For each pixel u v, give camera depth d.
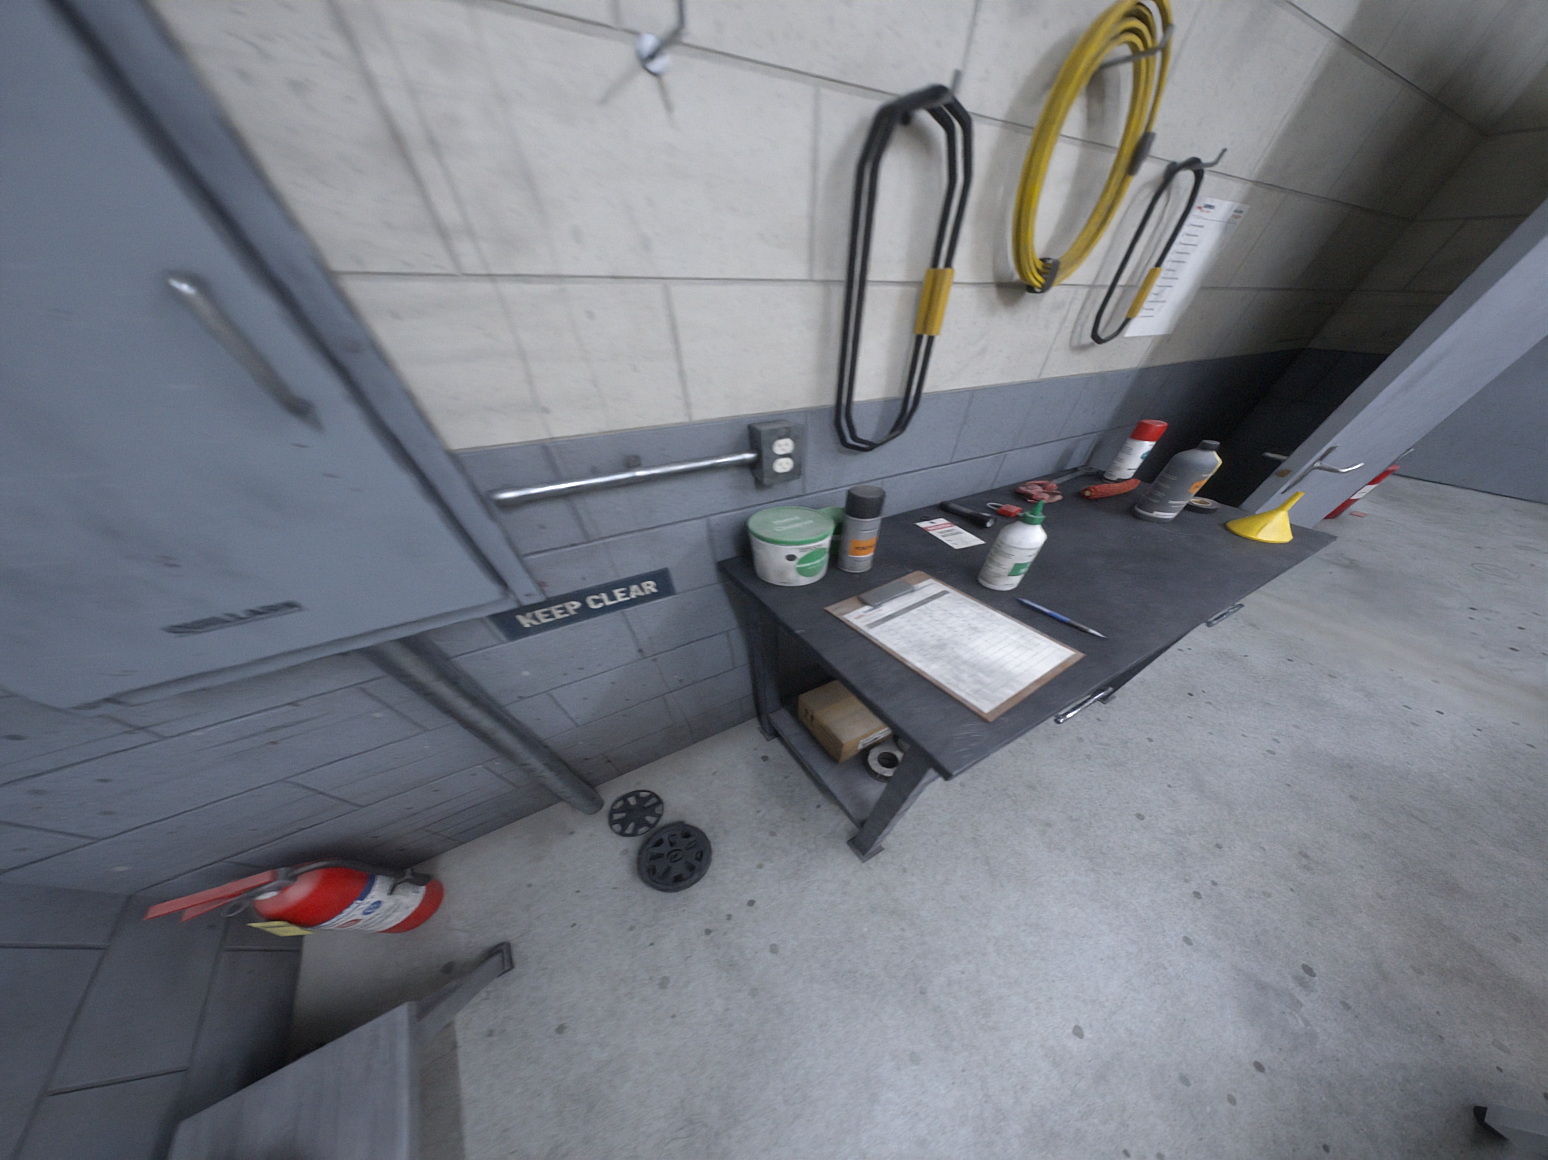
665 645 0.990
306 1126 0.608
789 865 1.122
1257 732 1.477
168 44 0.236
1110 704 1.567
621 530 0.724
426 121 0.362
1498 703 1.595
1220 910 1.053
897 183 0.566
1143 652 0.660
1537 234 0.705
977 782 1.315
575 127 0.402
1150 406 1.332
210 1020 0.760
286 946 0.941
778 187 0.508
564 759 1.109
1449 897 1.082
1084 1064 0.842
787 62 0.440
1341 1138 0.773
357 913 0.852
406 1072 0.651
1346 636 1.891
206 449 0.322
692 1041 0.861
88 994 0.647
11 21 0.199
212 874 0.807
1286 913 1.050
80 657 0.370
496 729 0.793
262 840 0.809
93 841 0.652
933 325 0.682
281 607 0.418
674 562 0.830
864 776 1.140
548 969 0.947
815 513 0.778
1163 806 1.262
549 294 0.474
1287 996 0.927
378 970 0.942
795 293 0.598
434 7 0.329
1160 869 1.126
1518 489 3.151
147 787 0.635
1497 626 1.961
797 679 1.452
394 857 1.045
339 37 0.319
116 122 0.226
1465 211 1.259
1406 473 3.503
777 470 0.733
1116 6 0.511
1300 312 1.386
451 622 0.555
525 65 0.366
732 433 0.700
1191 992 0.930
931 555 0.886
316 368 0.321
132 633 0.376
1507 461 3.132
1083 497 1.127
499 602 0.569
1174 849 1.166
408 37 0.332
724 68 0.422
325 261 0.386
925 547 0.912
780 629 1.182
